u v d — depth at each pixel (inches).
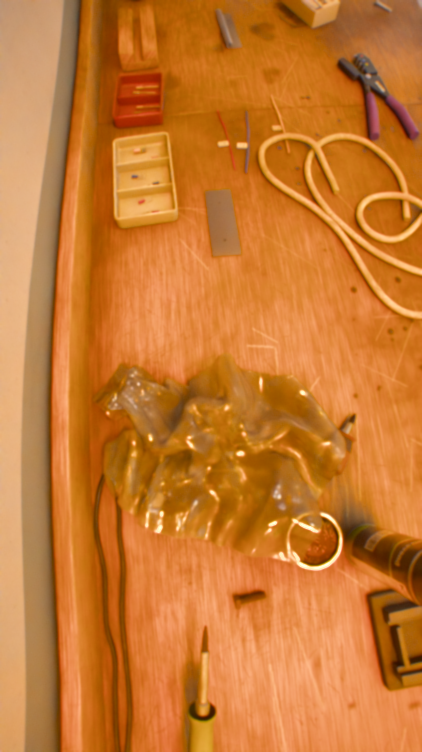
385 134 21.86
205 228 19.89
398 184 20.64
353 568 15.00
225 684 13.83
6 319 11.88
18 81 13.20
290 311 18.39
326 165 20.56
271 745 13.15
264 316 18.34
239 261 19.25
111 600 14.88
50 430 14.76
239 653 14.17
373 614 14.06
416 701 13.43
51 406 15.13
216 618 14.60
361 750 13.02
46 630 11.83
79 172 18.01
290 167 21.07
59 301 15.81
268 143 21.29
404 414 16.80
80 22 22.87
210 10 26.16
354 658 13.96
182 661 14.13
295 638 14.28
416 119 22.25
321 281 18.83
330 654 14.04
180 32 25.41
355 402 17.03
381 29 25.05
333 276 18.90
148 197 20.27
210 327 18.24
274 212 20.11
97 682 13.23
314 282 18.82
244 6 26.21
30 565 11.54
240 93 23.14
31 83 14.43
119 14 24.28
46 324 15.31
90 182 20.07
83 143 18.88
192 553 15.39
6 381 11.58
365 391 17.16
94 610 14.20
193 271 19.14
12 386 11.96
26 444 12.53
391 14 25.54
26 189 13.77
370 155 21.33
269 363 17.66
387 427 16.66
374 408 16.93
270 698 13.63
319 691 13.65
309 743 13.14
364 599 14.61
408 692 13.52
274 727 13.33
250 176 20.91
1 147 11.78
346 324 18.13
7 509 10.70
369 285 18.72
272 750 13.10
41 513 12.97
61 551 12.96
